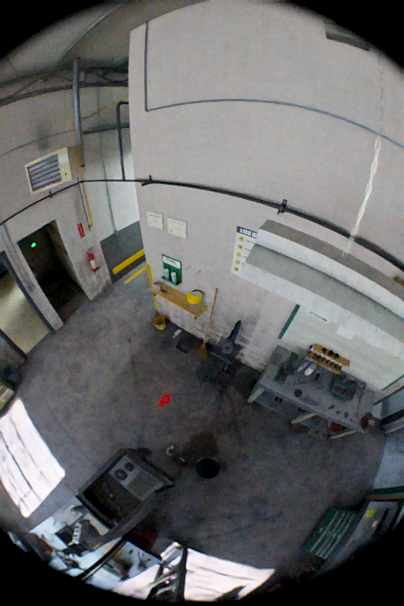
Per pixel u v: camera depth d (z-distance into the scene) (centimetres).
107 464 126.0
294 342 209.8
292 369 175.1
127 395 265.0
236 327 214.6
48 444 178.1
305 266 51.1
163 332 353.2
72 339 330.7
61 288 434.3
